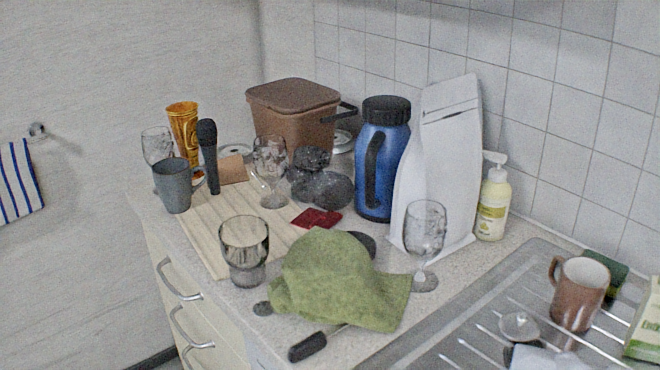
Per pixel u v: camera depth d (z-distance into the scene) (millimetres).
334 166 1237
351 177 1185
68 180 1350
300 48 1441
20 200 1198
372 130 941
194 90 1513
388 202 982
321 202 1007
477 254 912
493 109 982
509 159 991
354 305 754
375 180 909
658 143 724
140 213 1108
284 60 1527
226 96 1594
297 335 754
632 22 692
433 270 878
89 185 1399
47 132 1260
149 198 1128
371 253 879
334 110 1168
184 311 1180
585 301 687
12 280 1324
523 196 992
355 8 1194
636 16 682
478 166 882
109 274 1546
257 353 831
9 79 1137
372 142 893
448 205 864
